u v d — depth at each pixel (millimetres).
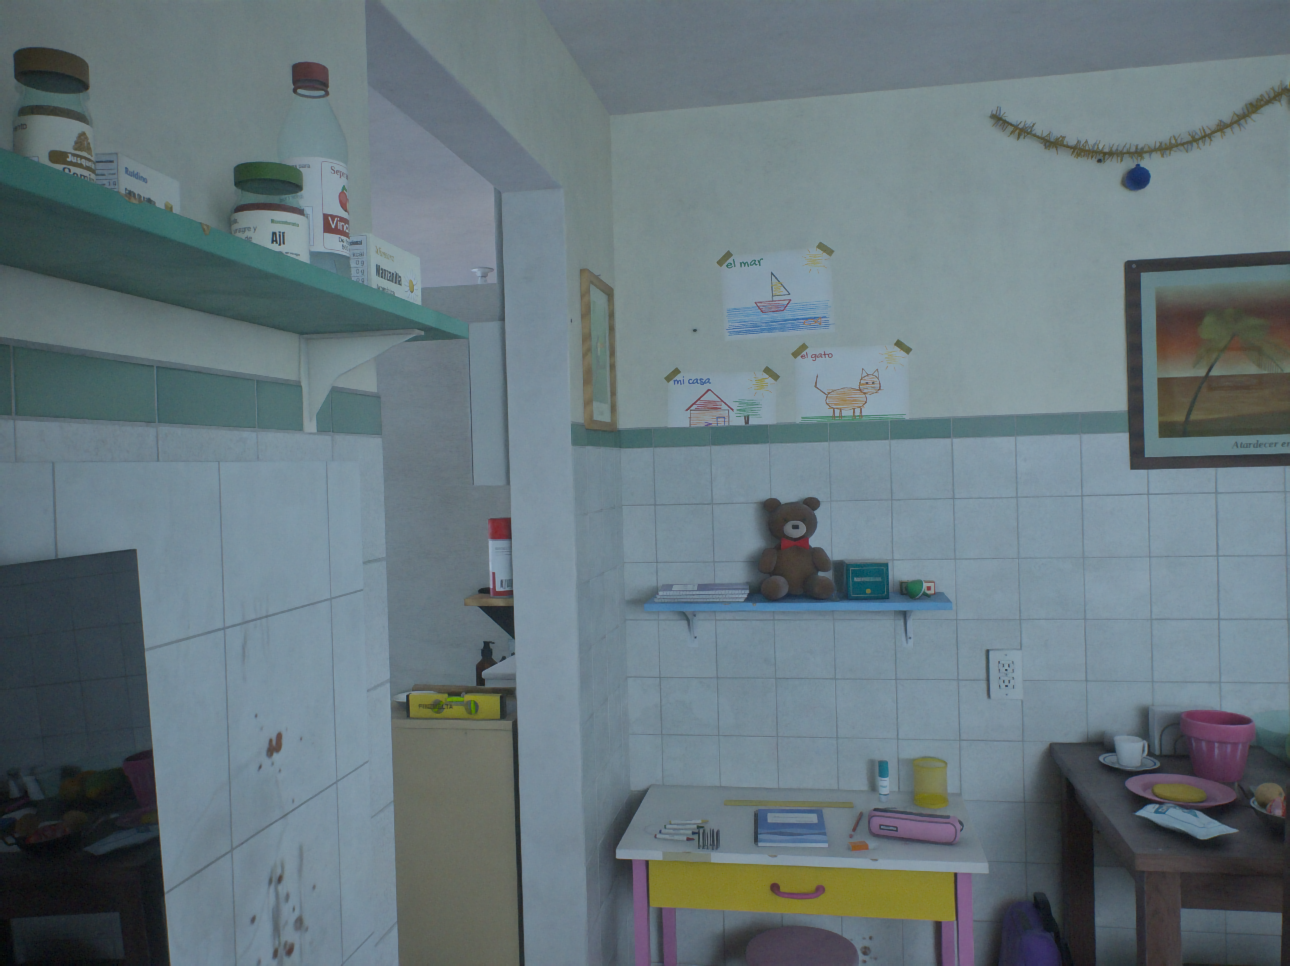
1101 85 2480
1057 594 2513
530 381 2218
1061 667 2514
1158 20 2197
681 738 2685
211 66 939
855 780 2607
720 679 2664
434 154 2983
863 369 2589
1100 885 2507
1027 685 2529
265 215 849
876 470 2585
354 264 1020
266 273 747
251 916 956
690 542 2672
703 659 2671
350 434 1187
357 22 1238
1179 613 2465
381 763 1241
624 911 2595
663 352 2681
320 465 1107
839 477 2602
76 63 628
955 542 2554
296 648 1048
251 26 1007
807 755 2627
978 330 2540
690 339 2667
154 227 617
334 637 1128
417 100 1654
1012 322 2525
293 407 1059
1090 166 2487
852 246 2591
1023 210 2516
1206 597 2454
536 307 2213
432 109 1697
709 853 2215
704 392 2662
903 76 2478
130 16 830
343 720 1144
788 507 2512
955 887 2174
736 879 2236
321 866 1087
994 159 2527
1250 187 2425
